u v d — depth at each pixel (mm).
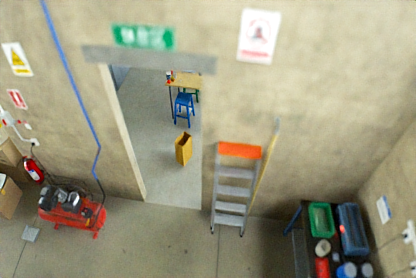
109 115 2166
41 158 2869
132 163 2731
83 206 2716
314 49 1514
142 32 1561
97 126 2295
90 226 2576
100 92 1980
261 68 1662
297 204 2911
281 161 2357
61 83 1949
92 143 2501
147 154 3816
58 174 3100
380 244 2072
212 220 3025
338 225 2388
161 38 1579
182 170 3665
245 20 1439
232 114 1993
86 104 2098
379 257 2057
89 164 2806
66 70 1792
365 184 2449
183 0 1396
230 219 2928
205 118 2060
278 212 3104
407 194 1794
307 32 1443
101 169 2851
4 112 2273
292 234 2964
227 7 1399
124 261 2817
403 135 1912
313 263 2151
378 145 2047
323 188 2611
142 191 3196
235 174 2371
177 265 2834
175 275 2763
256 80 1735
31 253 2740
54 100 2103
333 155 2210
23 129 2482
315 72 1631
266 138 2151
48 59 1782
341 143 2087
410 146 1812
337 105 1802
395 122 1837
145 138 4016
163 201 3337
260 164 2428
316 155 2237
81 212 2472
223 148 2199
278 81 1720
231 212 3246
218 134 2184
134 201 3312
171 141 4004
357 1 1264
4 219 2956
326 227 2369
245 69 1682
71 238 2925
